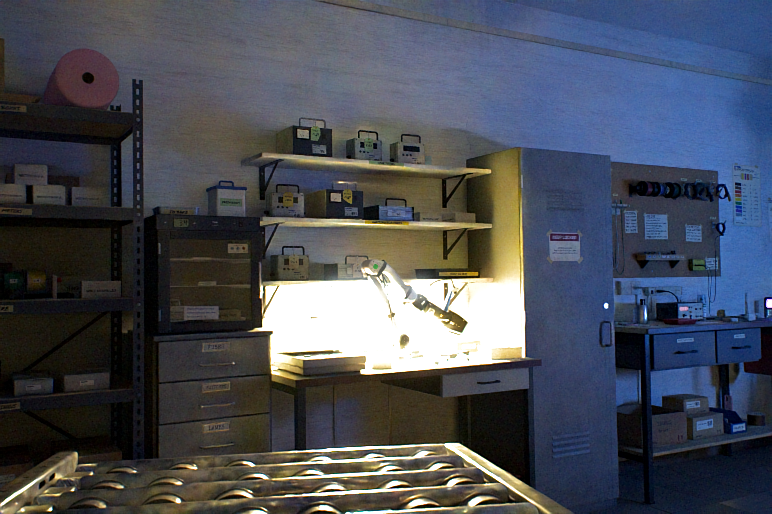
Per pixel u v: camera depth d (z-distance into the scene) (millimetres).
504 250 3663
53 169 2968
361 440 3603
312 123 3533
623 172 4527
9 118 2677
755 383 5106
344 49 3631
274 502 1341
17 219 2877
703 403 4335
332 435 3527
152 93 3169
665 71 4769
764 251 5207
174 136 3208
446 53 3931
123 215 2643
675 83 4812
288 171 3463
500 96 4101
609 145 4502
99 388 2619
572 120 4359
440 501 1378
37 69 2953
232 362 2783
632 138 4601
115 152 3086
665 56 4774
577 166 3742
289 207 3252
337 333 3559
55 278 2608
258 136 3397
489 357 3349
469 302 3913
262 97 3413
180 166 3216
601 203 3816
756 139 5205
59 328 2958
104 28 3083
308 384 2813
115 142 3064
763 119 5252
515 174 3593
